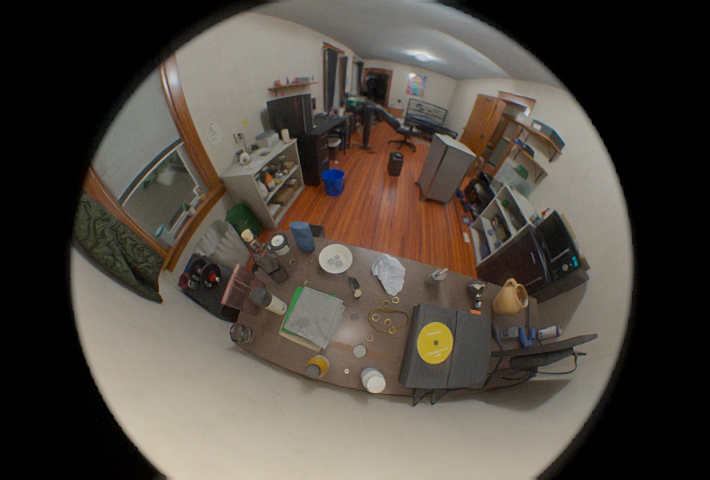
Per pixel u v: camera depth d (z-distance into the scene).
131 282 0.144
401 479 0.055
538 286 0.575
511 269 0.889
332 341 0.409
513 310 0.347
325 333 0.408
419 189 2.007
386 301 0.469
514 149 0.967
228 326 0.679
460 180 1.432
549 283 0.501
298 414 0.189
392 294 0.473
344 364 0.384
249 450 0.063
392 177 2.092
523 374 0.314
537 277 0.596
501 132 2.218
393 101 3.376
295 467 0.063
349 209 1.720
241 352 0.400
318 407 0.241
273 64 0.554
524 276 0.730
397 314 0.452
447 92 2.347
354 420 0.214
